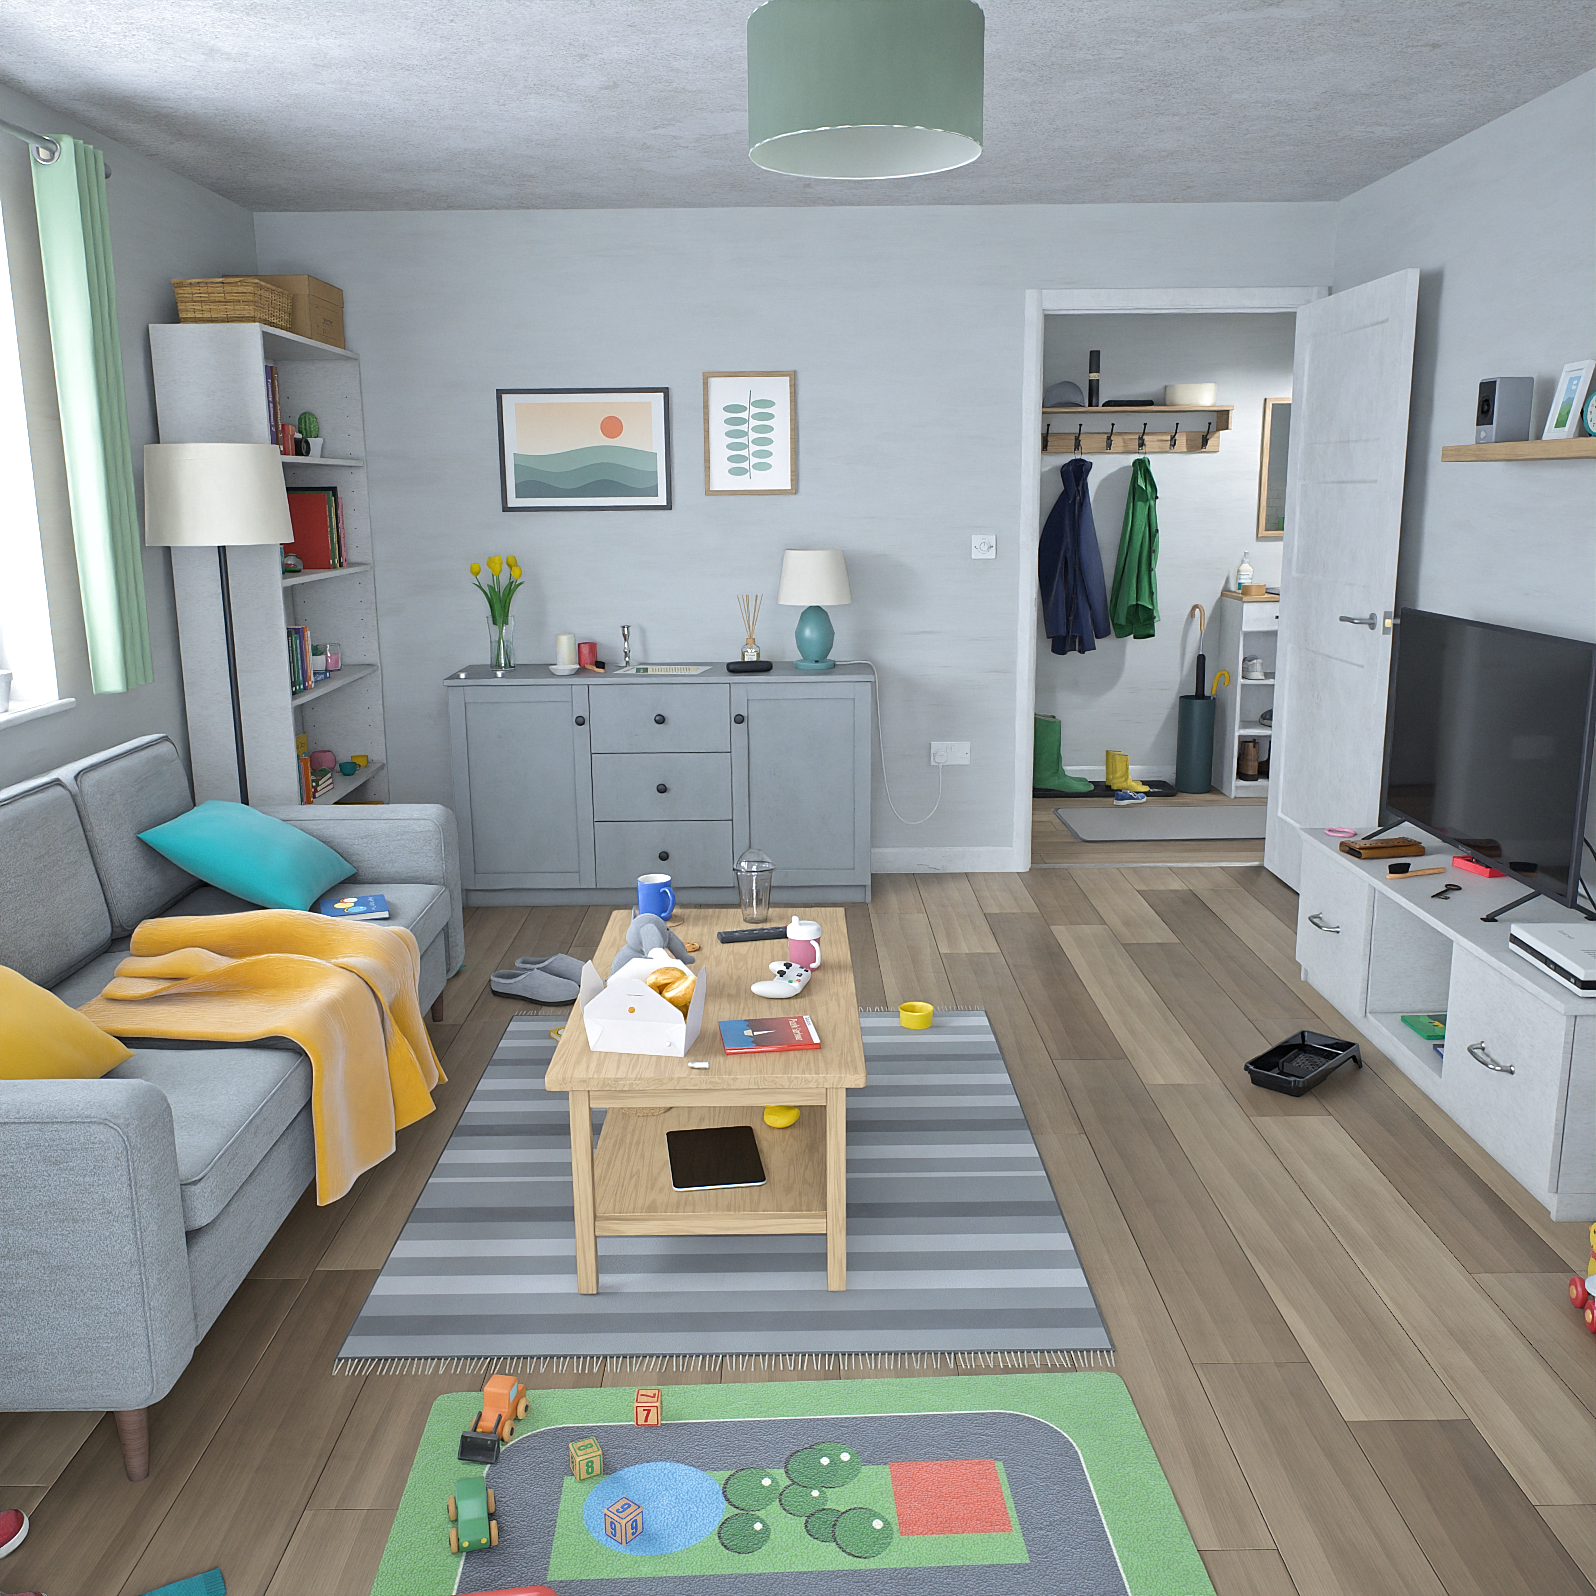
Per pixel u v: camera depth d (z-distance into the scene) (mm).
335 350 4734
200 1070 2532
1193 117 3782
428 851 3748
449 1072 3590
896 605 5209
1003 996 4083
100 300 3504
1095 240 4953
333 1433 2217
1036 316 4990
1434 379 4211
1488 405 3563
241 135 3866
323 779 4739
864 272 4972
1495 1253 2698
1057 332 6501
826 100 2291
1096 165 4338
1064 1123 3267
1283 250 4963
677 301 4990
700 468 5107
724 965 3028
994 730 5305
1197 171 4436
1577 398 3302
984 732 5307
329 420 5026
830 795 4919
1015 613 5217
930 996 4090
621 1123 2954
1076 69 3334
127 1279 1996
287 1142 2594
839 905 4989
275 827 3538
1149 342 6511
